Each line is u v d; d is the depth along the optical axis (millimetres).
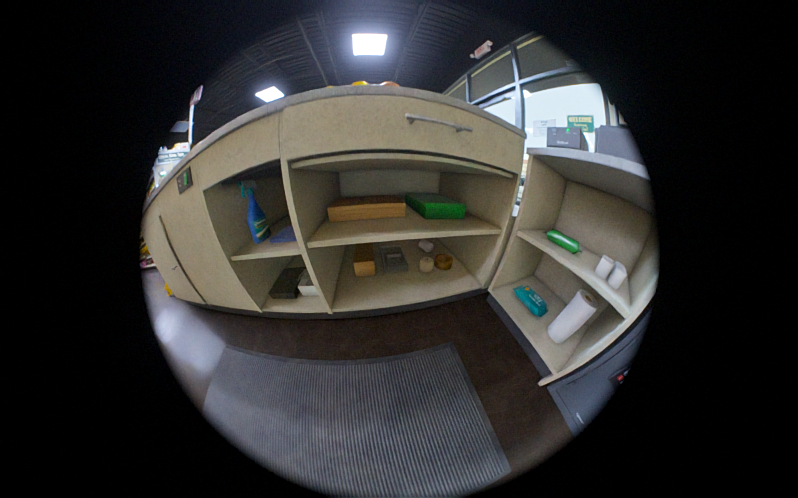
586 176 213
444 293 635
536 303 457
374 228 484
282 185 708
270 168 327
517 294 555
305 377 339
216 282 328
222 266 311
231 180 265
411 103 228
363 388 347
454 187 833
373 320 628
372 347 505
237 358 281
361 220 565
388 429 221
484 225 553
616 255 179
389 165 553
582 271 210
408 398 321
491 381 336
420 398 320
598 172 132
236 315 476
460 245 855
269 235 480
